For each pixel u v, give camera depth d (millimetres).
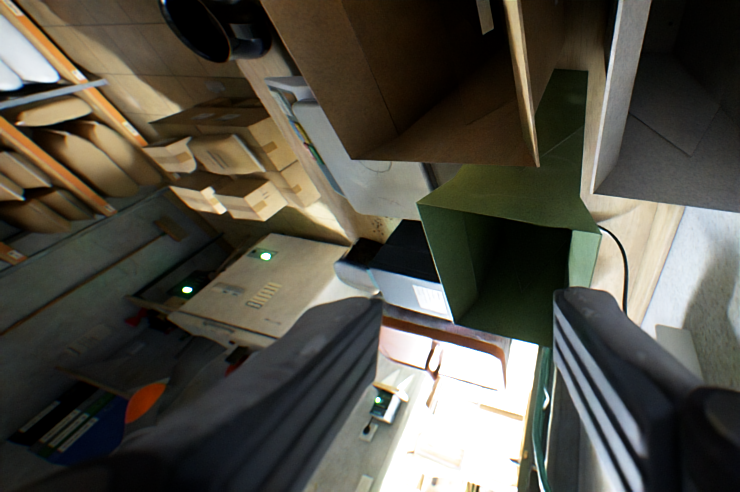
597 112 348
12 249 1731
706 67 205
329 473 1796
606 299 56
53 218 1877
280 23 102
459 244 184
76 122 2069
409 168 352
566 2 288
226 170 1455
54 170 1850
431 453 2593
